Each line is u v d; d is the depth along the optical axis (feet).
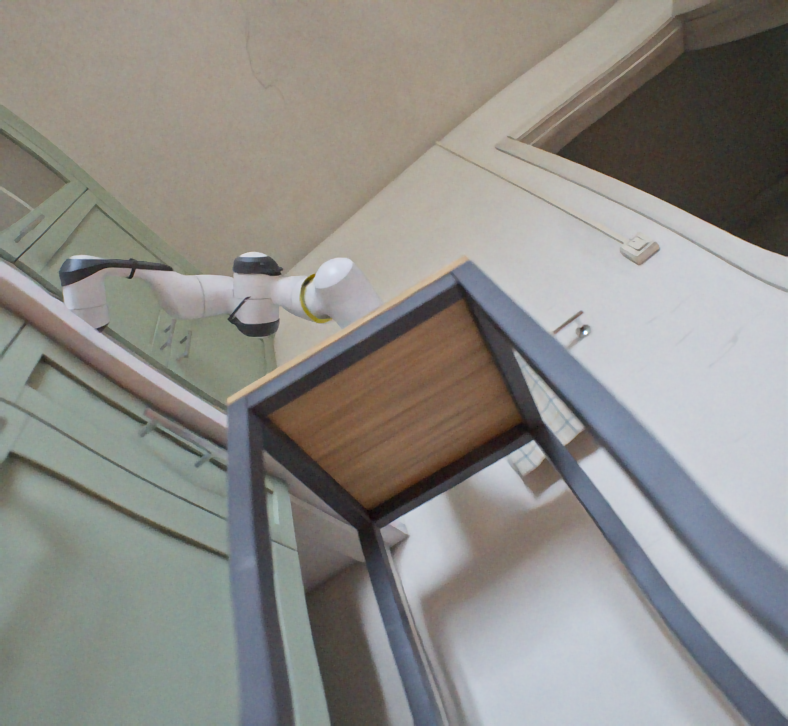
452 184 6.328
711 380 2.746
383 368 2.161
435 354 2.204
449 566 3.092
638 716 2.040
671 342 3.083
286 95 6.513
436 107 7.189
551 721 2.181
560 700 2.204
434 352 2.195
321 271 3.020
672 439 2.702
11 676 1.131
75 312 3.090
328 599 3.363
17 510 1.303
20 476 1.372
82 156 6.089
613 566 2.475
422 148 7.490
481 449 2.645
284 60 6.234
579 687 2.190
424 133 7.366
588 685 2.175
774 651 1.964
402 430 2.428
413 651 2.037
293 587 2.141
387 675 2.724
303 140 6.927
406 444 2.497
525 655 2.442
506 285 4.443
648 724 2.019
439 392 2.351
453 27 6.555
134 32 5.502
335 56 6.391
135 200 6.684
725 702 1.958
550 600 2.571
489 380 2.404
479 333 2.208
